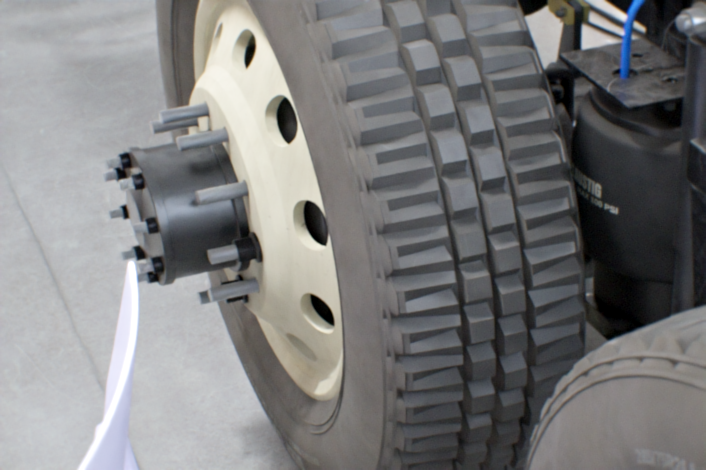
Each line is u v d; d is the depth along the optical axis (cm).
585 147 195.2
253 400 267.6
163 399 269.0
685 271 187.8
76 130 358.5
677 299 191.0
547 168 183.3
